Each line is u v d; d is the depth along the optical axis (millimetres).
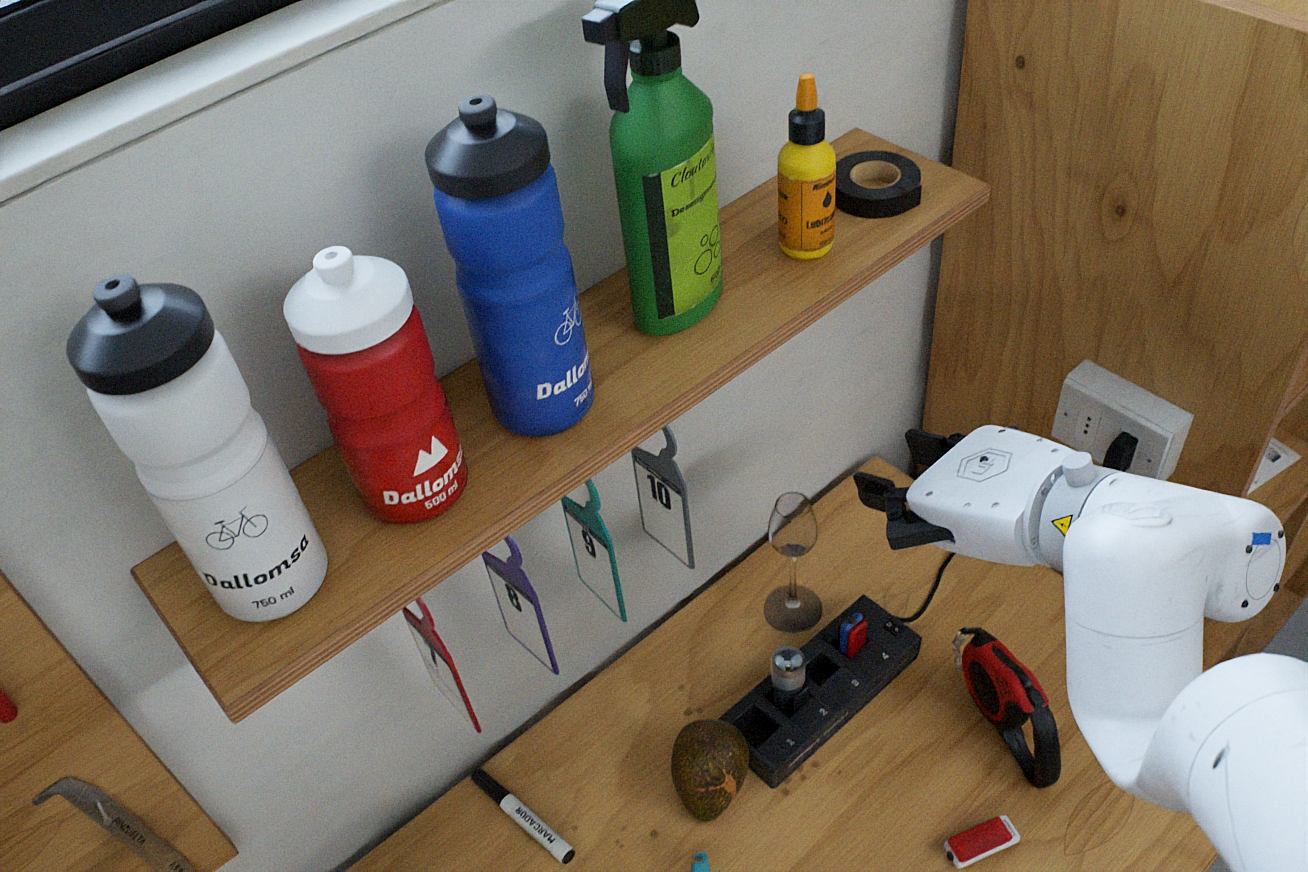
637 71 695
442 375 823
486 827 1053
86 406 643
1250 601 625
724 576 1235
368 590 686
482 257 649
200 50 631
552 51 738
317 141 657
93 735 748
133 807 808
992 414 1272
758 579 1226
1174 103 889
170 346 529
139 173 594
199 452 567
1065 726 1060
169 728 818
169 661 785
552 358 710
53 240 581
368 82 659
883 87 1005
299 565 656
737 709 1068
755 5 843
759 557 1248
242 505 602
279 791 941
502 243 641
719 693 1130
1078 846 975
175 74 612
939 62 1044
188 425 554
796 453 1244
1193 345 1003
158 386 533
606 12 640
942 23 1015
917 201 905
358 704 953
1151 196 954
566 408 744
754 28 855
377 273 614
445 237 661
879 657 1091
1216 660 1592
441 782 1104
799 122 791
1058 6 924
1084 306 1080
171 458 563
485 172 609
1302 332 908
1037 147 1021
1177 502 630
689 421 1070
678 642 1179
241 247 659
